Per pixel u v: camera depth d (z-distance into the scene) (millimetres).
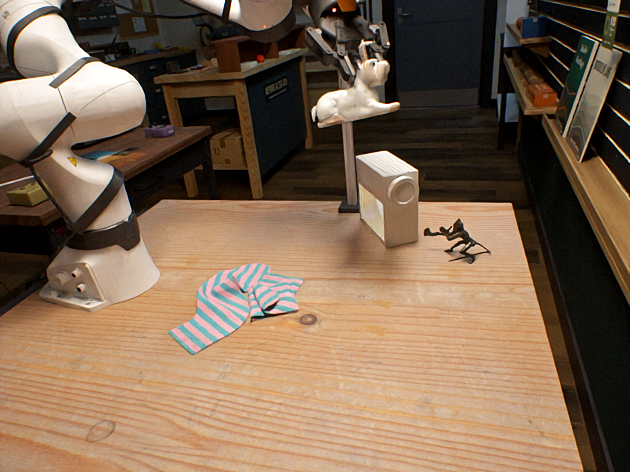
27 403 635
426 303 751
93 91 728
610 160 1262
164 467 523
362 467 499
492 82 5078
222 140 3370
